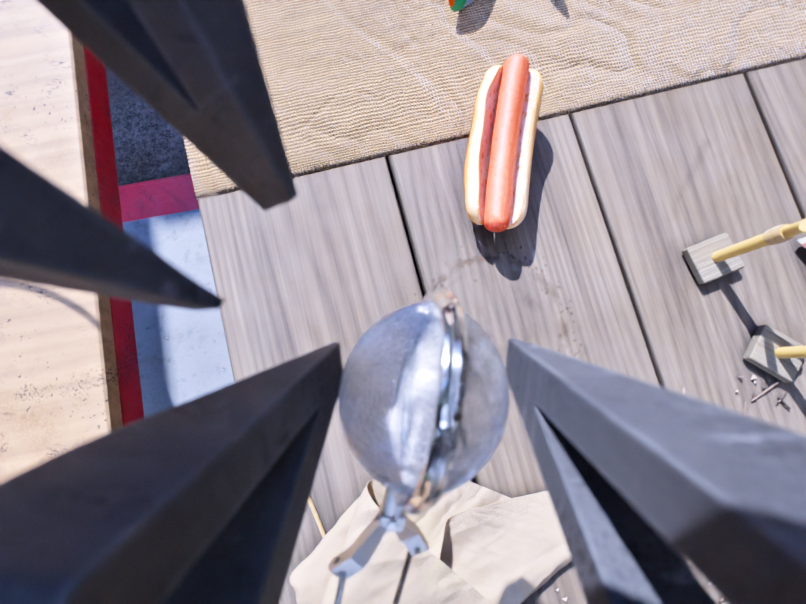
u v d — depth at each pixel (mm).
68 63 325
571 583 301
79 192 311
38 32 329
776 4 366
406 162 344
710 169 348
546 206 341
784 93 358
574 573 302
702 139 352
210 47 55
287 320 325
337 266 331
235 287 328
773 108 356
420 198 340
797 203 348
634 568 64
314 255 332
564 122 351
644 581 62
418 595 274
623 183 345
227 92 59
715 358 326
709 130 353
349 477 309
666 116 354
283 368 82
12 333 296
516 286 331
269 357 320
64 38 328
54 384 291
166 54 59
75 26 63
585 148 350
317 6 360
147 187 1069
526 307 329
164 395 898
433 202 340
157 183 1071
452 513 304
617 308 330
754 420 53
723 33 362
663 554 65
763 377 324
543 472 84
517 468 312
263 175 70
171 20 53
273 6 359
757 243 287
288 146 342
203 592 64
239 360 320
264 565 67
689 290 333
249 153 67
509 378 102
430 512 303
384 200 339
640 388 66
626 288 333
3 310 298
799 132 353
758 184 347
